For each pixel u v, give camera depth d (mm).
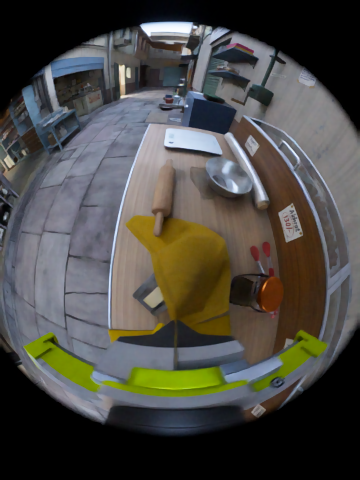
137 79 4056
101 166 1360
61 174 1272
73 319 699
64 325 644
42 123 771
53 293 744
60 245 937
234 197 309
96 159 1411
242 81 481
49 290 742
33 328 457
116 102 2929
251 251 267
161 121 2024
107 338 699
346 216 137
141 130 1798
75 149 1517
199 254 189
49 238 935
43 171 1281
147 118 2070
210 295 226
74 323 684
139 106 2550
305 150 291
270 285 146
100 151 1487
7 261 634
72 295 789
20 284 623
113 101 3067
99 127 1854
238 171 332
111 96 2712
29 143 1097
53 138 1208
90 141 1611
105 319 771
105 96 2504
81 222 1057
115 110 2387
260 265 242
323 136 144
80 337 637
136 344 52
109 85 2174
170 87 6061
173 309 105
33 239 884
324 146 166
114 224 1093
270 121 453
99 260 959
